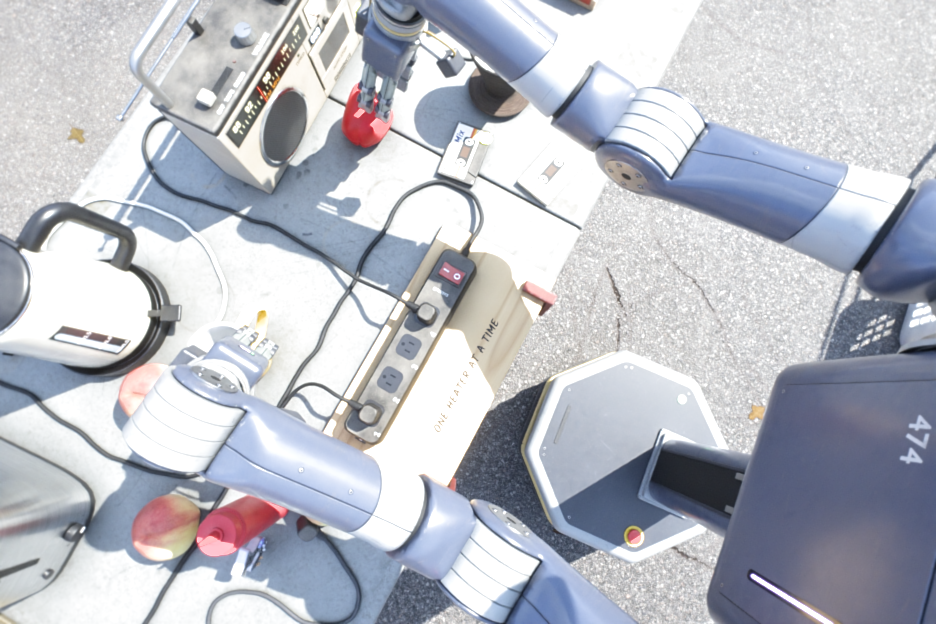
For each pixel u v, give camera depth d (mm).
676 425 1214
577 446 1201
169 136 799
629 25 851
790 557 398
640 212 1578
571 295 1529
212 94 595
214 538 528
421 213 787
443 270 708
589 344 1504
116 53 1631
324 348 748
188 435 346
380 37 551
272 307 756
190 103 604
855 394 403
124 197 780
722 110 1644
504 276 757
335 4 717
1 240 544
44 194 1546
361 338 752
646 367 1237
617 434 1208
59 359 637
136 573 690
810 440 431
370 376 727
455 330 742
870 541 336
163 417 340
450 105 819
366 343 750
